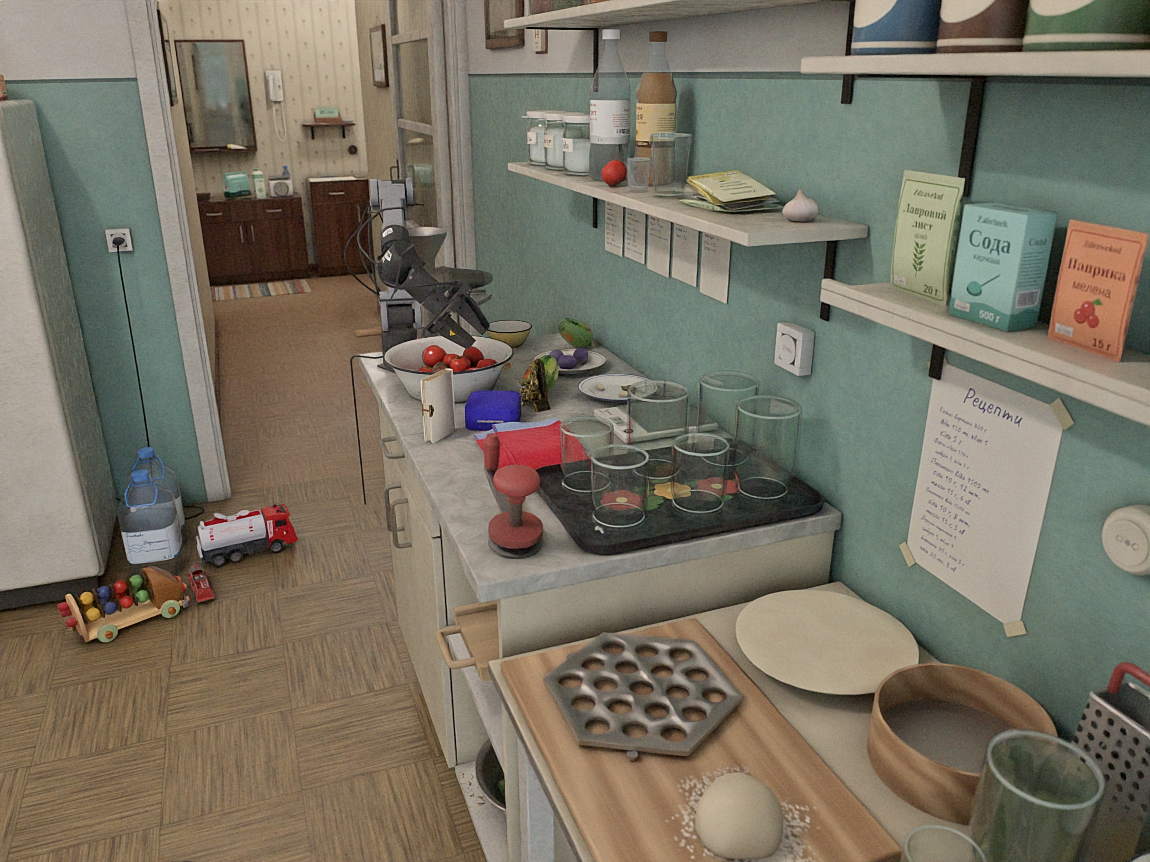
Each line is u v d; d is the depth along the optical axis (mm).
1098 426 955
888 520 1312
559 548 1309
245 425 4085
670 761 1029
